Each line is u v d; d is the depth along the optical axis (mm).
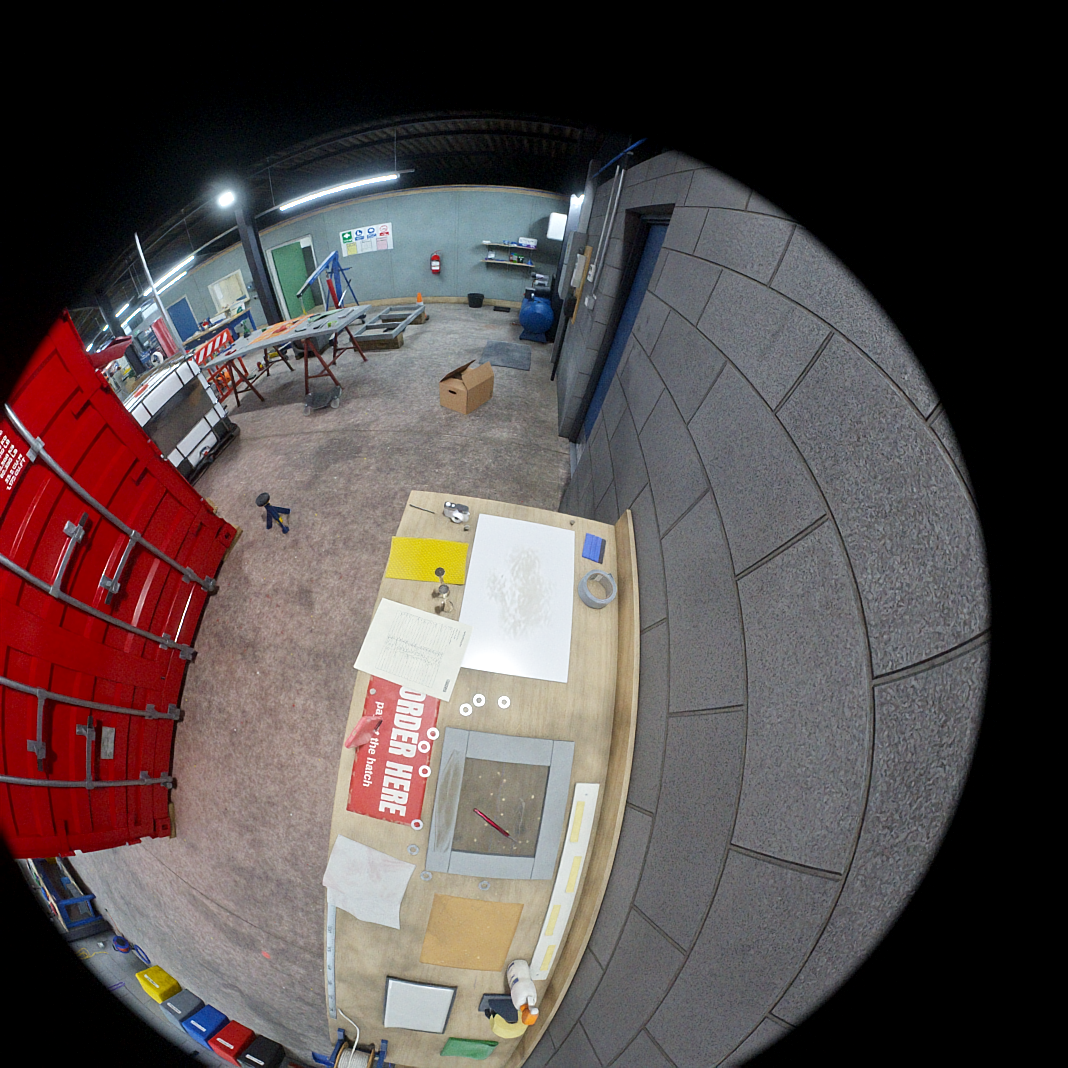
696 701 478
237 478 2131
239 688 1597
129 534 891
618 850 573
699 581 522
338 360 2803
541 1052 261
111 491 716
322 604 1789
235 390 2299
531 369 2743
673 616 607
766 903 155
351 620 1766
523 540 930
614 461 1046
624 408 933
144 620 1141
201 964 719
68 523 483
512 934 573
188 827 1245
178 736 1449
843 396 110
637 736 663
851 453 136
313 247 2067
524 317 2632
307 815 1400
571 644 838
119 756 873
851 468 144
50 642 450
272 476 2124
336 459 2175
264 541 1921
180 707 1514
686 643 545
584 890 608
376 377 2610
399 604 853
